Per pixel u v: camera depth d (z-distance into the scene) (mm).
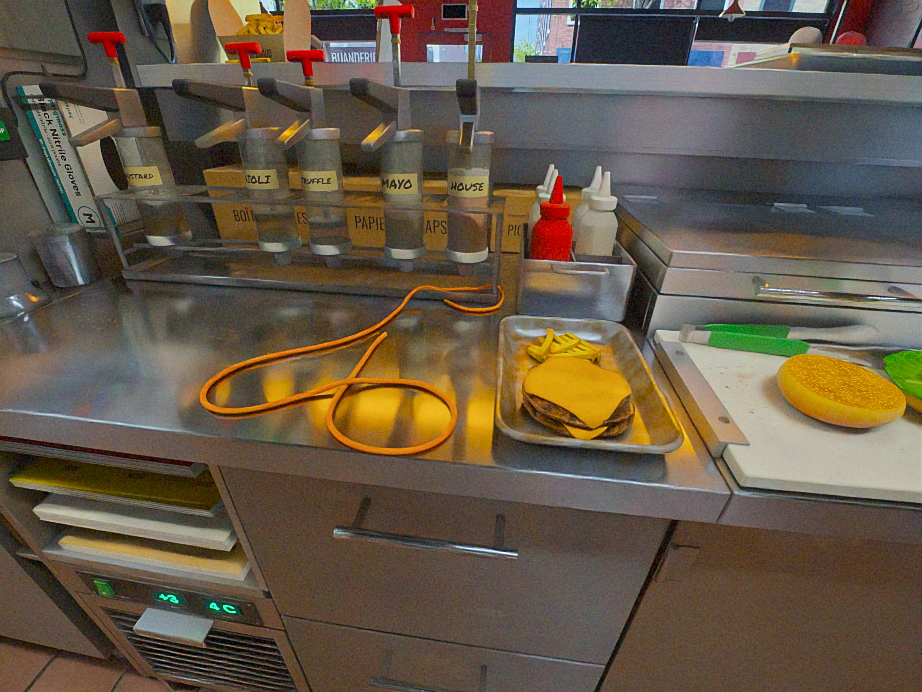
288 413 392
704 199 809
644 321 558
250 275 710
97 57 736
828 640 443
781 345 466
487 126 783
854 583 391
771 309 504
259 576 536
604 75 637
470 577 466
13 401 397
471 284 691
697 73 620
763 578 404
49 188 676
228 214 881
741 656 480
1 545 647
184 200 613
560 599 466
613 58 5255
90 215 703
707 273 493
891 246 530
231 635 670
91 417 380
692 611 446
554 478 333
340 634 583
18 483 522
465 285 686
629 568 422
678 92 640
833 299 444
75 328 535
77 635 803
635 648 500
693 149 756
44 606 751
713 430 354
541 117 763
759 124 722
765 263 478
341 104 796
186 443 372
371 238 861
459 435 370
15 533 649
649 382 413
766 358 469
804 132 718
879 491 305
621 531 395
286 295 643
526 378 402
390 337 529
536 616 490
